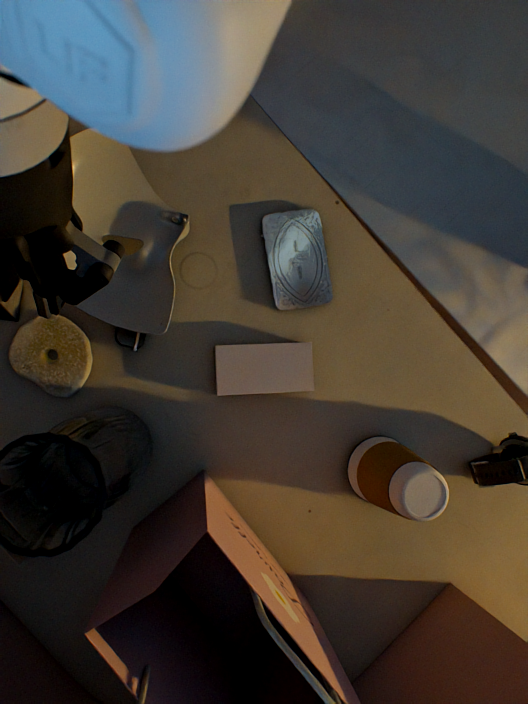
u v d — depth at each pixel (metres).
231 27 0.107
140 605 0.361
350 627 0.493
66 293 0.315
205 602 0.476
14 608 0.456
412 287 0.524
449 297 0.572
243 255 0.504
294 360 0.482
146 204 0.483
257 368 0.477
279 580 0.404
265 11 0.116
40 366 0.462
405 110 0.580
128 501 0.475
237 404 0.493
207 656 0.406
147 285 0.467
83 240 0.280
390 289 0.521
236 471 0.489
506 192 0.589
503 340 0.576
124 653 0.292
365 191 0.568
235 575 0.481
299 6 0.572
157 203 0.485
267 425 0.495
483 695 0.383
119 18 0.102
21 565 0.459
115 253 0.290
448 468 0.516
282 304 0.497
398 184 0.573
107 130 0.135
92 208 0.466
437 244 0.574
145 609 0.364
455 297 0.573
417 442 0.513
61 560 0.464
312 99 0.567
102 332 0.482
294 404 0.500
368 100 0.575
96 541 0.469
